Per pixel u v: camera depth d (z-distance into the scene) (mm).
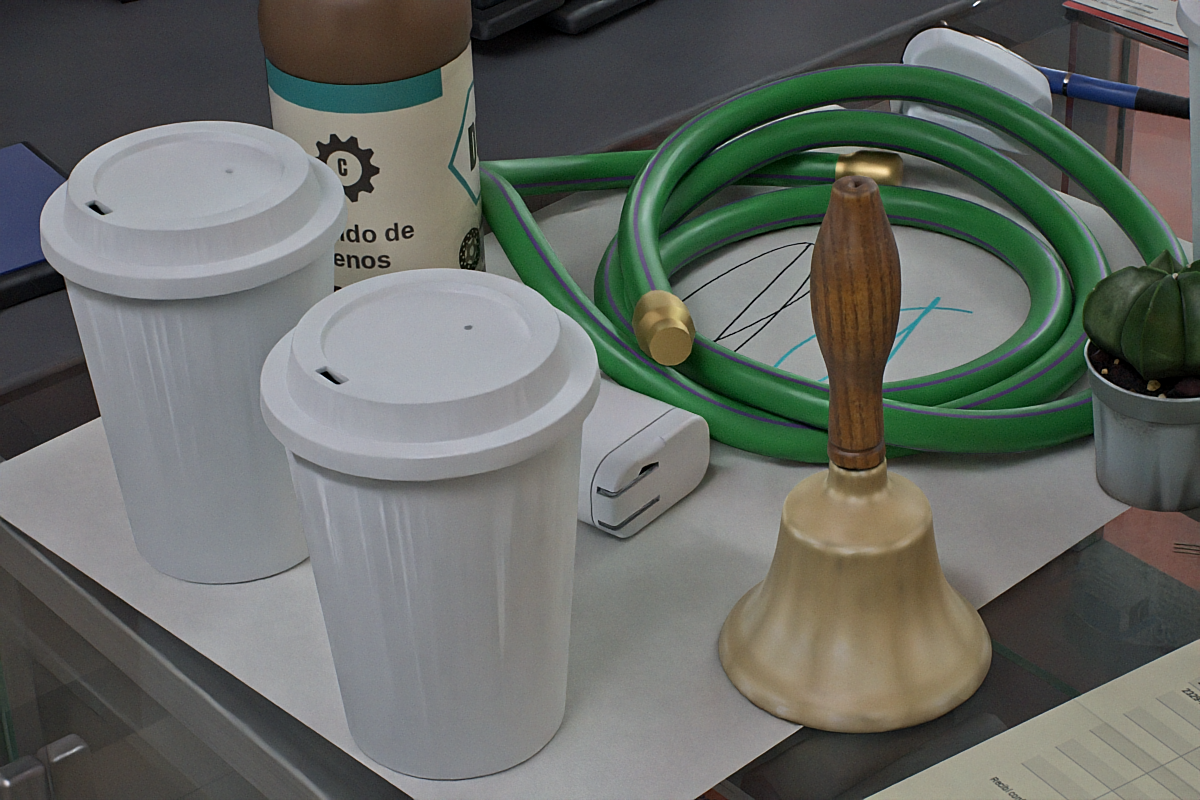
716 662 842
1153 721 810
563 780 797
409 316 772
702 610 865
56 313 1040
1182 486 895
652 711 822
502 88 1195
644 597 872
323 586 777
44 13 1280
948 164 1076
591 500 891
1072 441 940
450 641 765
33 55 1240
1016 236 1035
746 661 828
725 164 1075
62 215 846
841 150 1133
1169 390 882
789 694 815
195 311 820
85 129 1174
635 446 893
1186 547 883
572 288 943
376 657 775
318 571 776
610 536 901
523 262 952
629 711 823
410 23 904
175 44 1245
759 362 931
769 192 1072
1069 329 977
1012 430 917
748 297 1032
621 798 789
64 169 1119
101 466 947
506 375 735
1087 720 811
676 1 1268
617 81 1197
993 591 868
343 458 728
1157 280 877
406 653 769
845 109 1084
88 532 913
